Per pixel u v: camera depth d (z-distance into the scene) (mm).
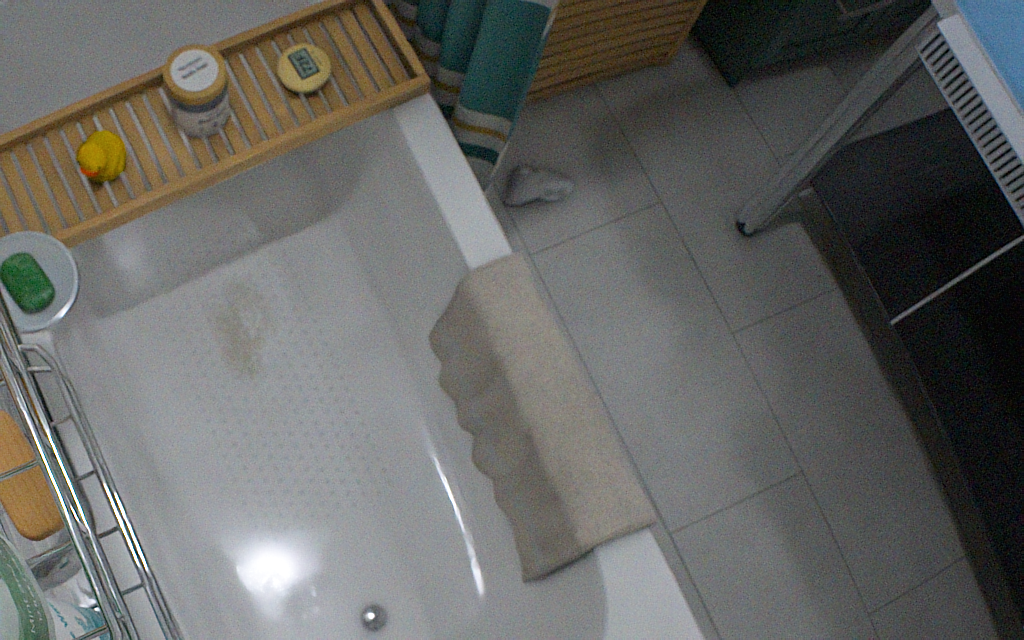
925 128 1645
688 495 1777
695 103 1893
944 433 1561
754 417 1798
